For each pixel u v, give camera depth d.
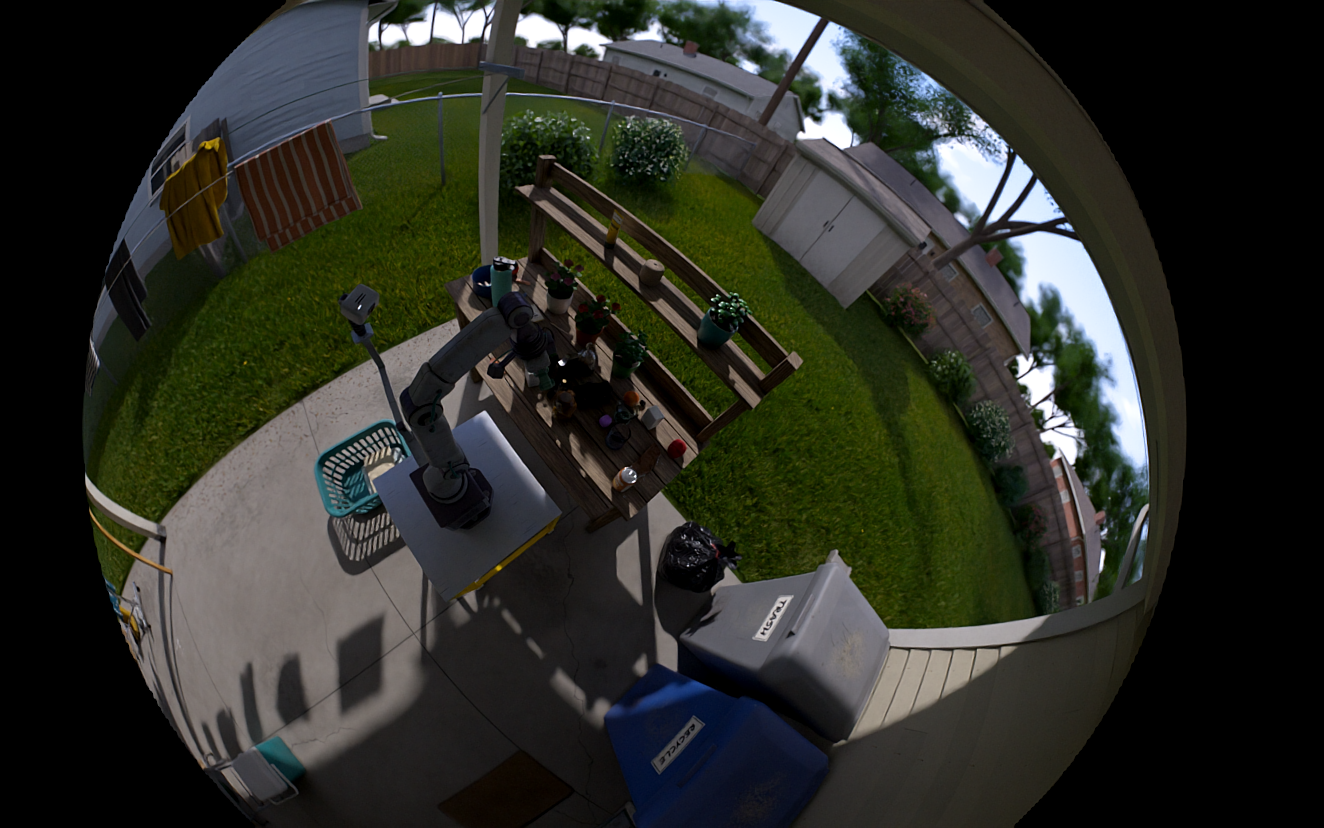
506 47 0.667
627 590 1.682
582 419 1.143
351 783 0.570
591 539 1.756
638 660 1.505
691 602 1.759
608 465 1.095
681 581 1.556
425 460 0.805
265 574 0.935
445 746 0.948
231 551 0.854
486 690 1.186
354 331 0.627
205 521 0.799
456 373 0.441
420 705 1.019
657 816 0.475
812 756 0.640
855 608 0.961
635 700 1.237
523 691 1.245
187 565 0.590
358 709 0.860
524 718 1.172
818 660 0.820
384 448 1.474
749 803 0.518
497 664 1.273
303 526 1.165
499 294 1.161
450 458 0.638
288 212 0.513
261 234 0.471
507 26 0.571
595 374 1.254
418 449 0.810
